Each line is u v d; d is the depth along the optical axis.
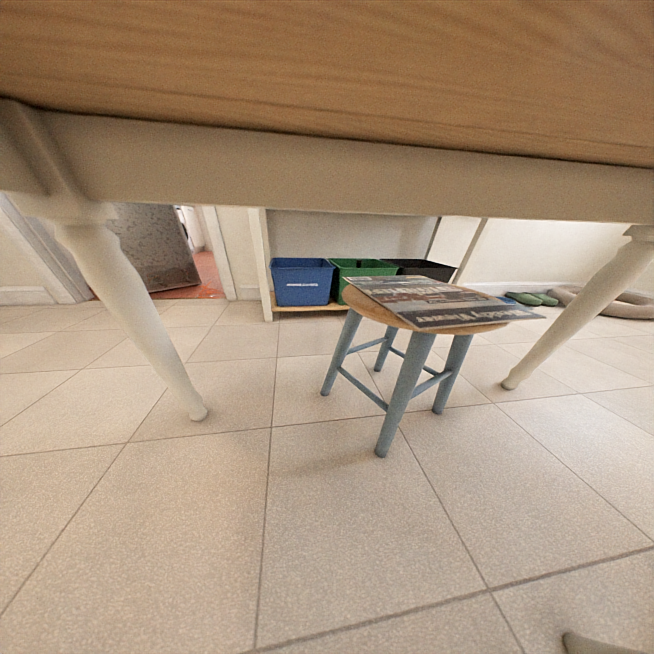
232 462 0.454
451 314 0.292
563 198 0.321
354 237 1.265
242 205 0.268
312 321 1.135
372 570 0.317
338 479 0.429
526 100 0.161
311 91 0.159
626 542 0.354
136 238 1.289
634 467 0.470
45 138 0.204
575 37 0.108
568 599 0.297
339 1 0.095
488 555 0.335
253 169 0.247
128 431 0.513
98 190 0.240
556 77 0.137
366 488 0.416
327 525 0.363
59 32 0.115
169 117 0.206
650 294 1.495
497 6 0.095
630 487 0.432
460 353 0.443
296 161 0.248
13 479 0.412
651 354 0.923
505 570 0.321
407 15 0.100
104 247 0.272
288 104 0.177
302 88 0.156
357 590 0.299
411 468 0.453
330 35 0.112
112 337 0.919
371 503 0.394
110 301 0.304
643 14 0.096
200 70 0.141
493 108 0.173
